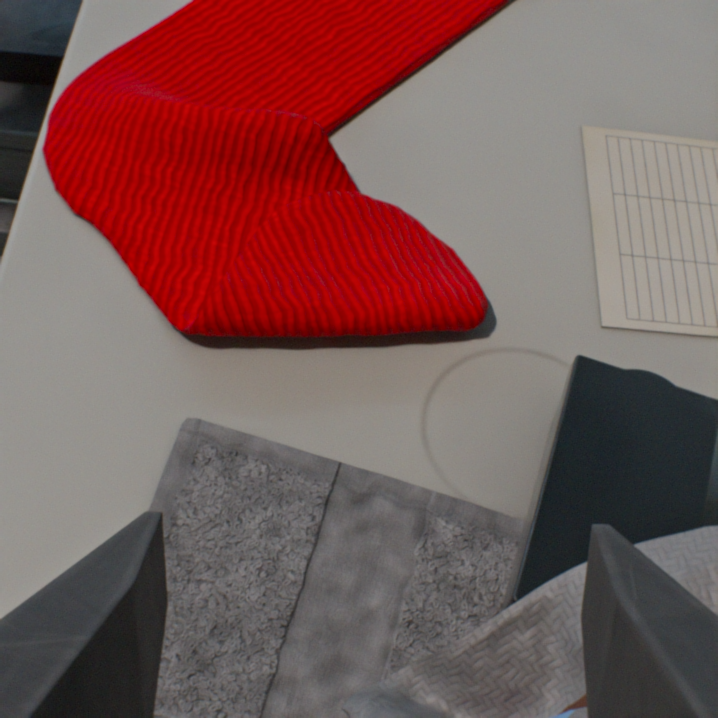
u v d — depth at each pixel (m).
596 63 0.625
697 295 0.557
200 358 0.513
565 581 0.433
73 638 0.100
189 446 0.488
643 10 0.650
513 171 0.582
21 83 1.235
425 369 0.523
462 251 0.555
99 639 0.102
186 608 0.455
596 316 0.546
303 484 0.486
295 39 0.604
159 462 0.488
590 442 0.482
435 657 0.440
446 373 0.523
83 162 0.551
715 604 0.408
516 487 0.500
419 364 0.524
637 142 0.599
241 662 0.447
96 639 0.101
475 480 0.499
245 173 0.550
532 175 0.582
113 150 0.551
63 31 1.271
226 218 0.545
